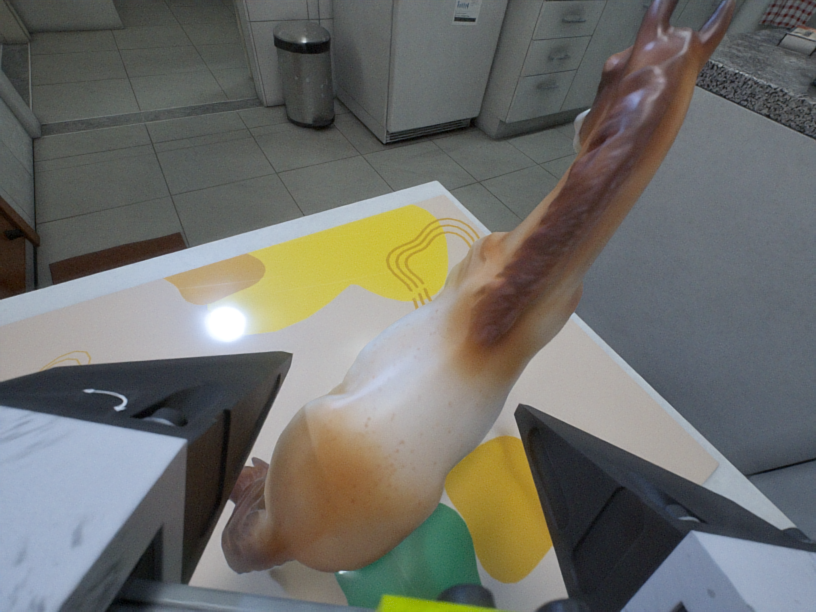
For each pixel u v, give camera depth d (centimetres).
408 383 9.9
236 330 27.8
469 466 23.5
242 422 7.2
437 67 166.7
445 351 9.9
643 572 6.3
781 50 54.3
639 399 28.1
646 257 62.2
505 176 186.8
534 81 186.6
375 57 165.8
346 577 19.2
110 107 183.6
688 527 6.1
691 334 60.5
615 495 7.4
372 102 183.4
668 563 5.9
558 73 192.0
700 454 25.9
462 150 198.5
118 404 5.4
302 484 9.4
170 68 219.3
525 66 176.0
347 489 9.0
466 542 20.9
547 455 10.0
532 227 9.1
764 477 57.3
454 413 9.8
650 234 60.2
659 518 6.2
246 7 167.3
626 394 28.3
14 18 208.8
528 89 188.4
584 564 7.7
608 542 7.3
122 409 5.3
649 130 7.3
